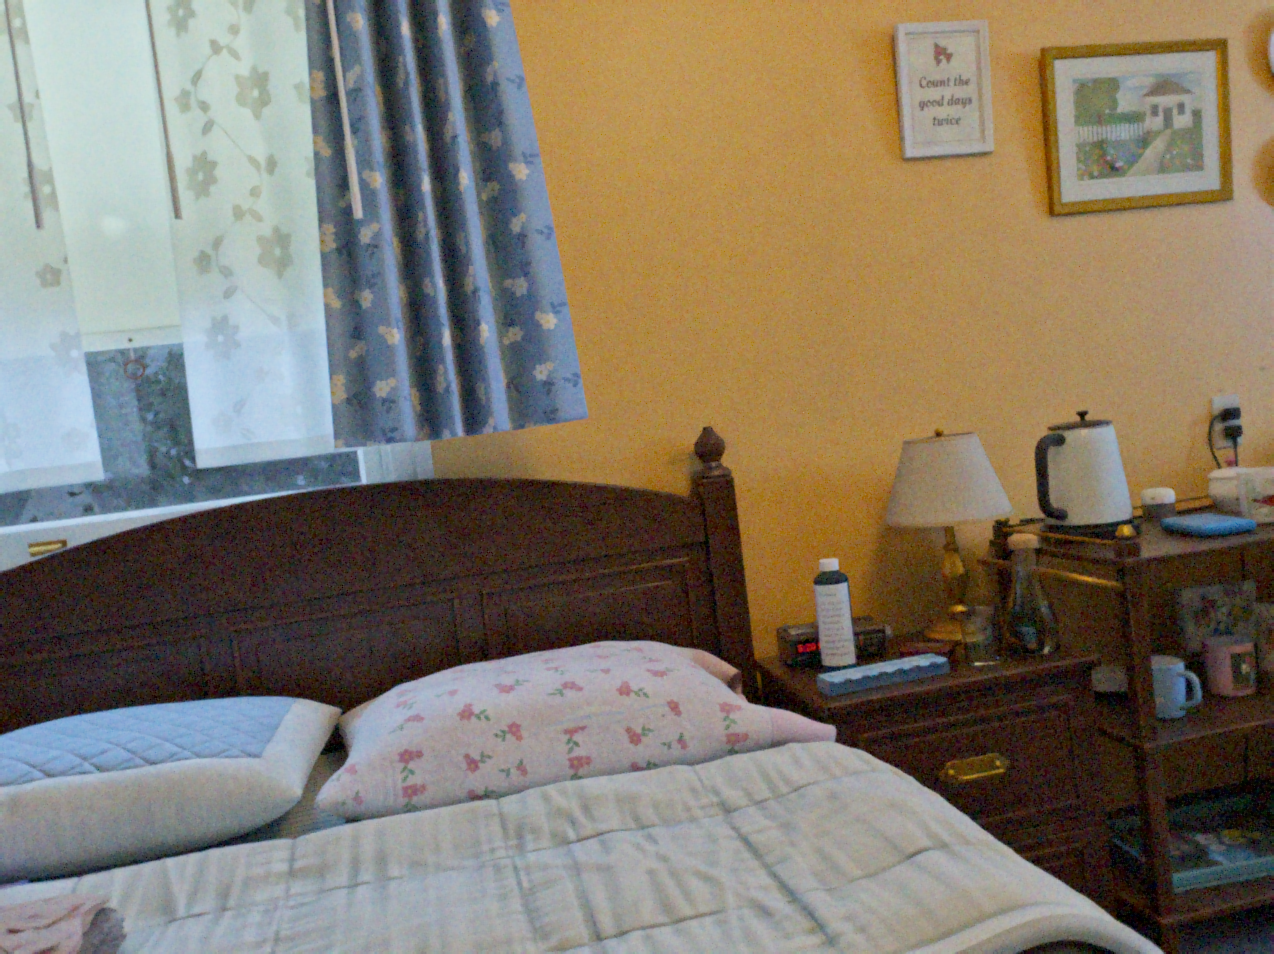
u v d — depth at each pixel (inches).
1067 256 85.74
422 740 55.90
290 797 52.83
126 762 53.93
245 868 45.62
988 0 83.72
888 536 83.16
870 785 45.55
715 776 49.88
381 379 67.41
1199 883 71.16
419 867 44.71
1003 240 84.53
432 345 68.86
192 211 70.00
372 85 66.50
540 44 76.56
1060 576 69.47
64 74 70.34
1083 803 68.64
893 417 82.99
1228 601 82.61
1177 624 88.76
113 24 70.88
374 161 66.22
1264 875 71.70
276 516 71.41
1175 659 72.82
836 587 70.67
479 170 71.23
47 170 68.10
